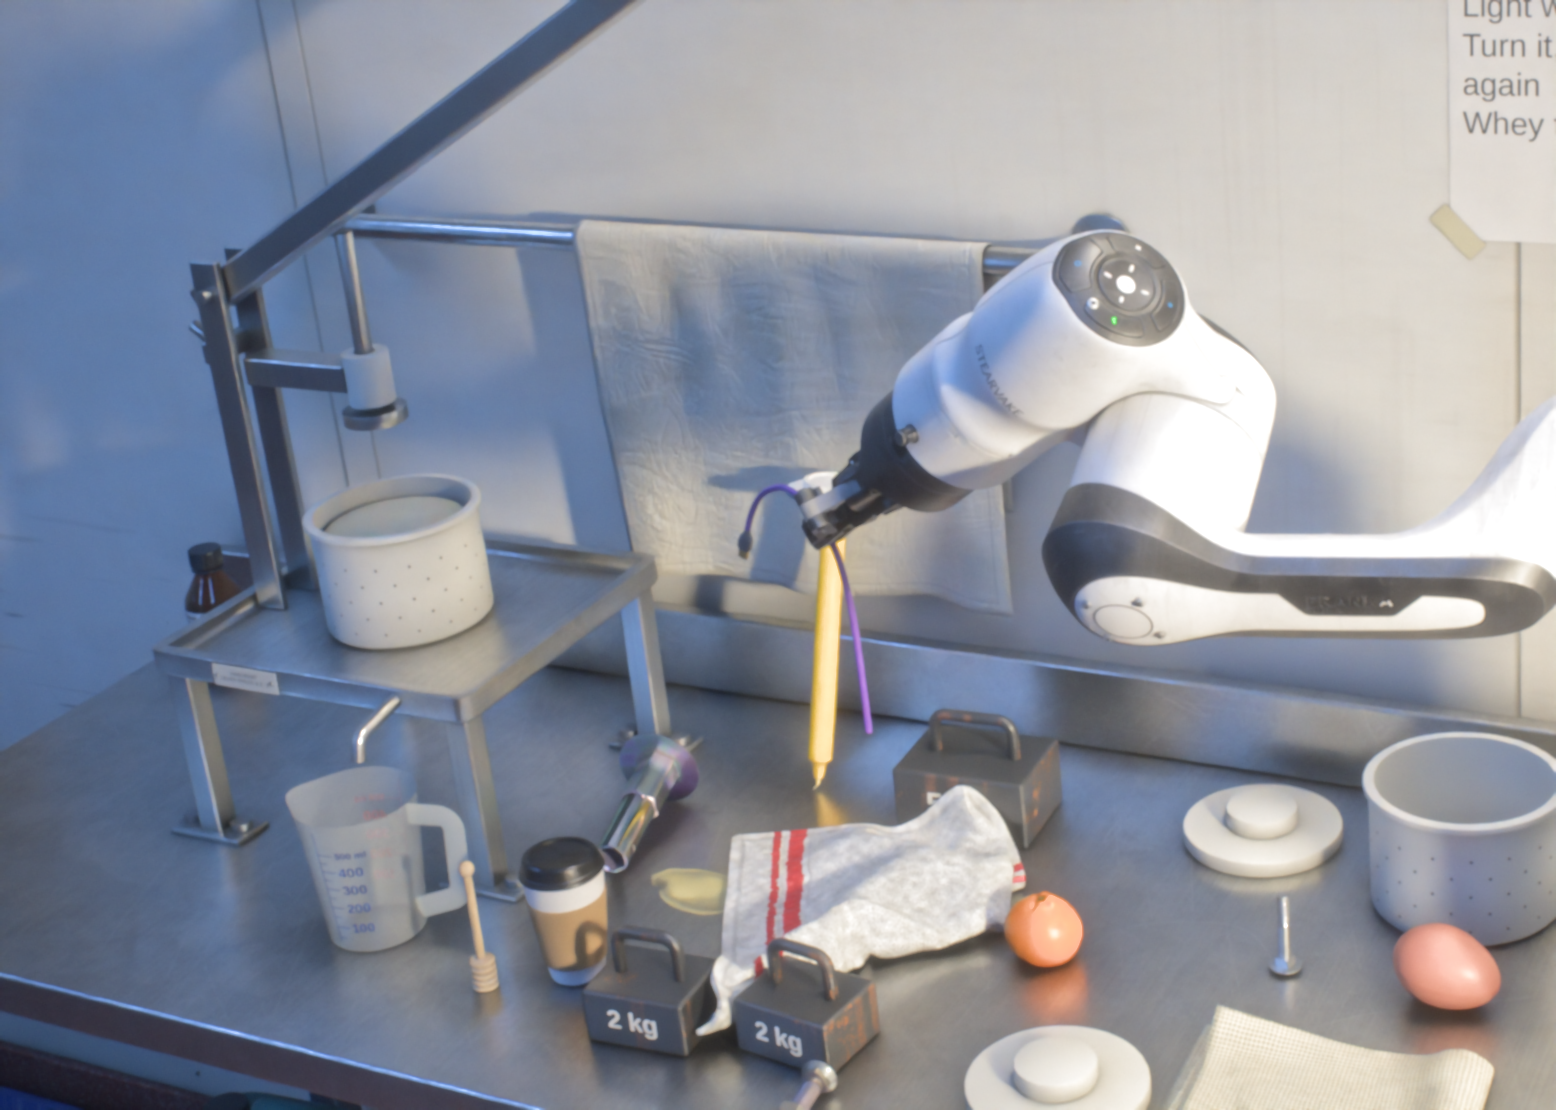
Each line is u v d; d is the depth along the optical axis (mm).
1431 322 1925
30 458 2731
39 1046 3136
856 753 2206
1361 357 1963
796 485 2083
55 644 2830
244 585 2594
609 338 2206
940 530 2127
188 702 2116
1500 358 1910
